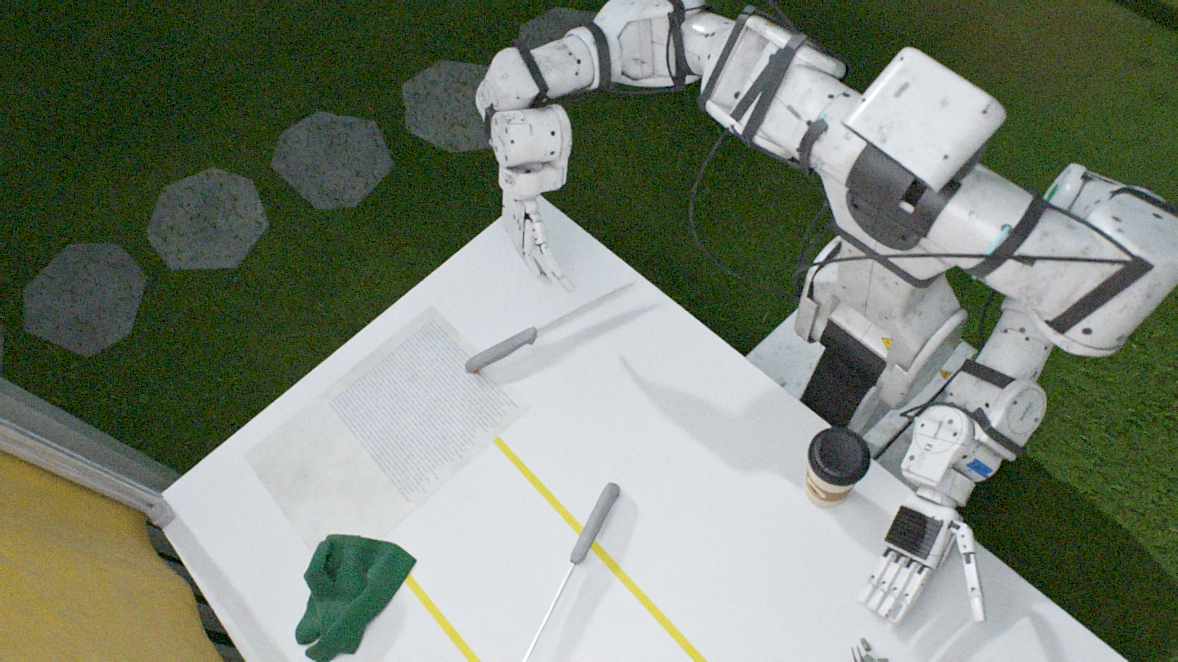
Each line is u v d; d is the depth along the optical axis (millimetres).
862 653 1077
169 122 2977
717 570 1156
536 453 1283
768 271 2288
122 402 2385
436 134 2757
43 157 2960
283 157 2794
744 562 1156
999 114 736
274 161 2798
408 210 2607
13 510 997
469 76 2879
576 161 2614
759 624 1112
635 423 1286
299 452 1340
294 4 3219
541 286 1442
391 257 2516
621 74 1213
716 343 1338
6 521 939
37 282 2666
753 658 1092
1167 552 1804
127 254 2674
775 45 981
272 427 1372
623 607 1148
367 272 2503
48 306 2607
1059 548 1838
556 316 1406
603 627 1138
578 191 2551
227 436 2279
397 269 2493
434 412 1344
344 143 2795
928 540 1050
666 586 1154
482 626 1161
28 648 809
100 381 2434
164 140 2931
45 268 2692
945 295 1102
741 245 2366
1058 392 2019
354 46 3050
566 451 1278
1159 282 765
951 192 831
